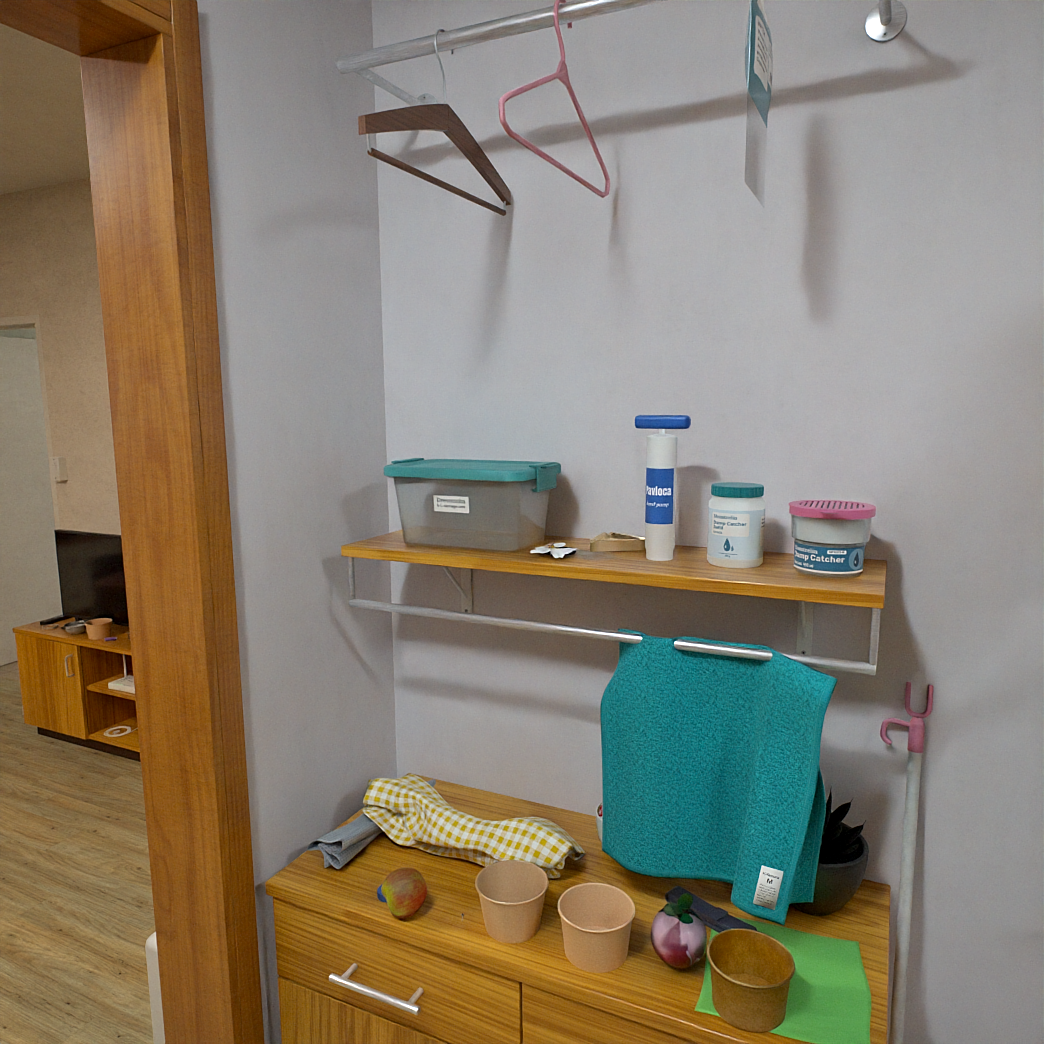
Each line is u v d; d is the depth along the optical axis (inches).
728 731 47.40
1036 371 45.25
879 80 46.55
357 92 59.29
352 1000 51.85
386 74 60.49
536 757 63.40
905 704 50.34
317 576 58.51
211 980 53.02
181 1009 54.89
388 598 66.99
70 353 156.97
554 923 49.08
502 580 62.43
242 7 48.85
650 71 52.07
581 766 61.74
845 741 52.79
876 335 48.53
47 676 148.10
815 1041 39.87
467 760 66.37
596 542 53.16
